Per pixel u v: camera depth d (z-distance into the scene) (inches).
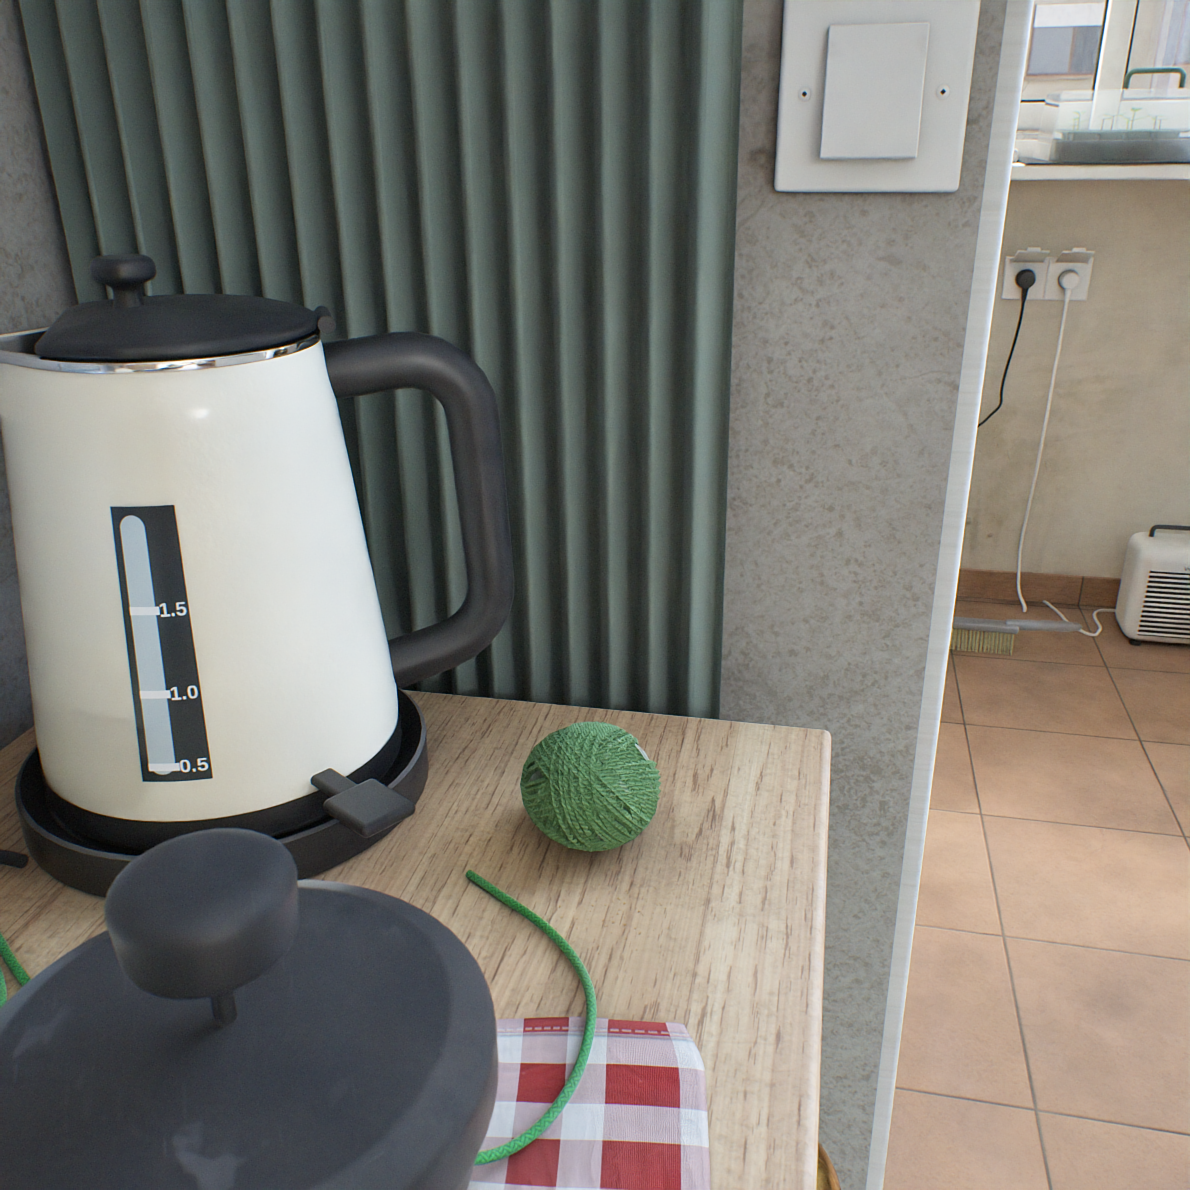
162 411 16.25
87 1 22.40
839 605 25.10
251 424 16.87
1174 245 90.64
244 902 6.72
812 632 25.48
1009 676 90.02
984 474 100.43
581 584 24.77
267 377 16.97
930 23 20.23
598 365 23.00
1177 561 91.27
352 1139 6.64
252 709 17.81
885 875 27.49
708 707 25.65
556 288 22.21
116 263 17.17
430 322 22.93
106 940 8.26
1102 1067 53.37
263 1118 6.76
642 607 24.73
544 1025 15.51
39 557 17.38
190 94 22.77
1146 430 96.31
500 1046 15.20
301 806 18.68
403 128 22.13
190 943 6.52
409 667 20.96
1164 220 90.11
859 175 21.39
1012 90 23.60
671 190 21.45
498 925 17.63
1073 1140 49.63
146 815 18.03
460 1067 7.21
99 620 17.13
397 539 25.61
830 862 27.67
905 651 25.20
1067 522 100.56
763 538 24.87
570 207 21.68
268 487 17.23
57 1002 7.69
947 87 20.52
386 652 20.49
